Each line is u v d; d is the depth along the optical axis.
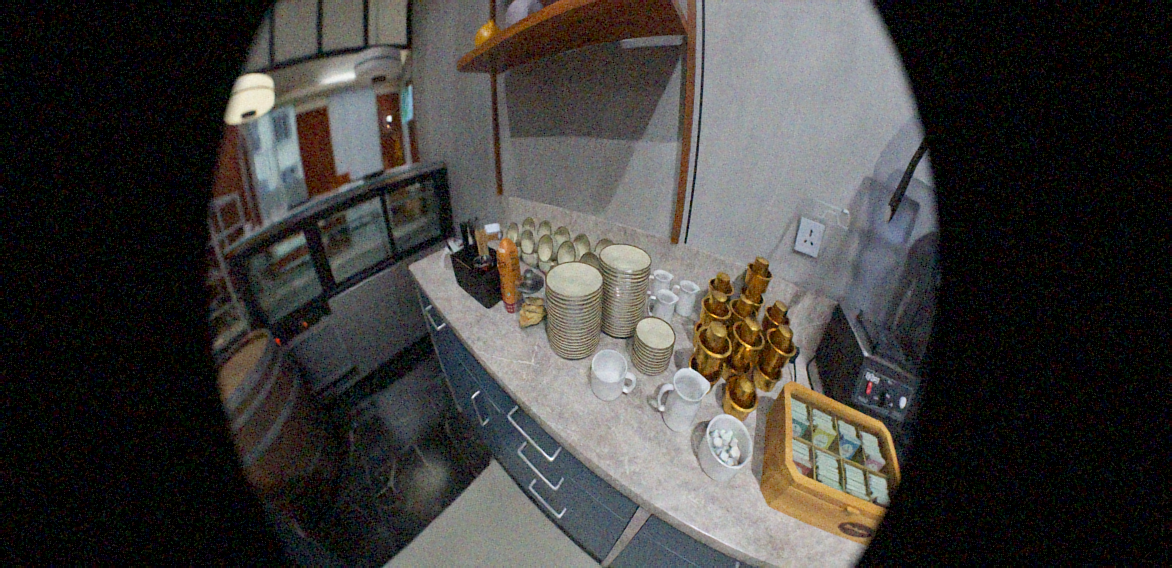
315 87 2.433
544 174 1.088
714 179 0.639
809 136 0.407
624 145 0.799
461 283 0.841
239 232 0.696
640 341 0.531
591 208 0.980
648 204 0.814
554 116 0.946
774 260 0.575
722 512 0.279
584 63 0.778
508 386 0.531
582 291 0.553
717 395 0.481
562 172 1.017
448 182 1.802
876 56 0.184
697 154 0.650
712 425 0.384
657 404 0.450
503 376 0.552
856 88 0.263
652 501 0.322
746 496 0.287
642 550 0.452
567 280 0.595
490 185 1.402
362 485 0.866
